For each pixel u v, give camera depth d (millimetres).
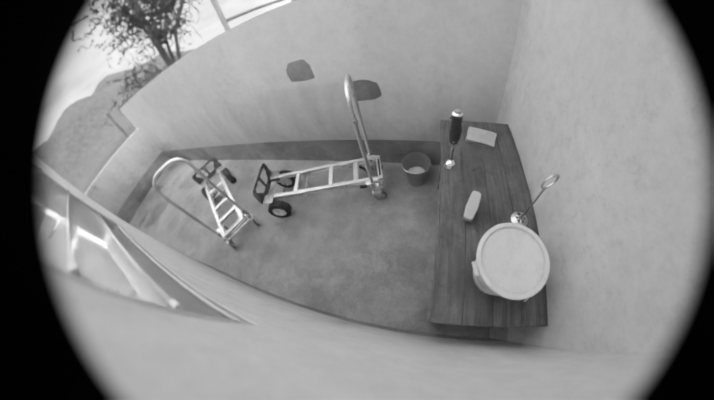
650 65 212
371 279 1603
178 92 1891
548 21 617
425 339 832
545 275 527
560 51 590
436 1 962
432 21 1075
